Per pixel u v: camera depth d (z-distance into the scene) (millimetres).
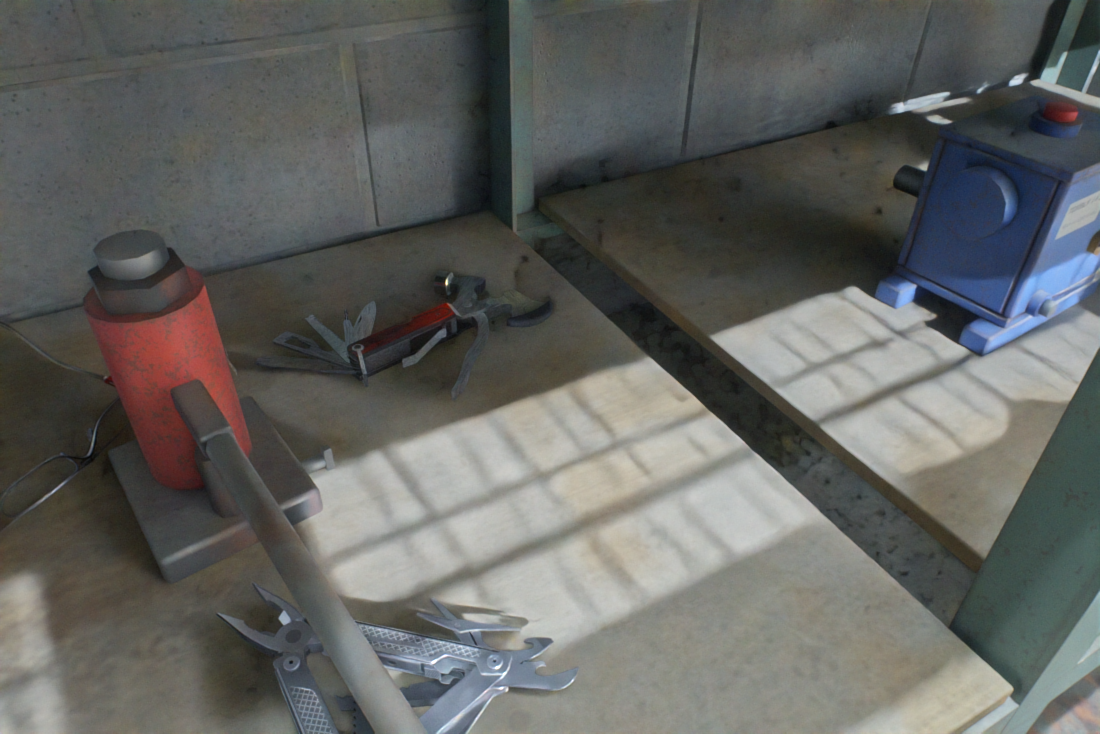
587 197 891
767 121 1034
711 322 696
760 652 440
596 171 944
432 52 768
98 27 627
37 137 642
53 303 718
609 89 890
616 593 470
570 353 658
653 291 737
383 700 306
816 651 441
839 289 742
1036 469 382
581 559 490
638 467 554
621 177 971
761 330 687
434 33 759
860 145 1018
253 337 672
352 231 826
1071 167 580
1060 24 1193
